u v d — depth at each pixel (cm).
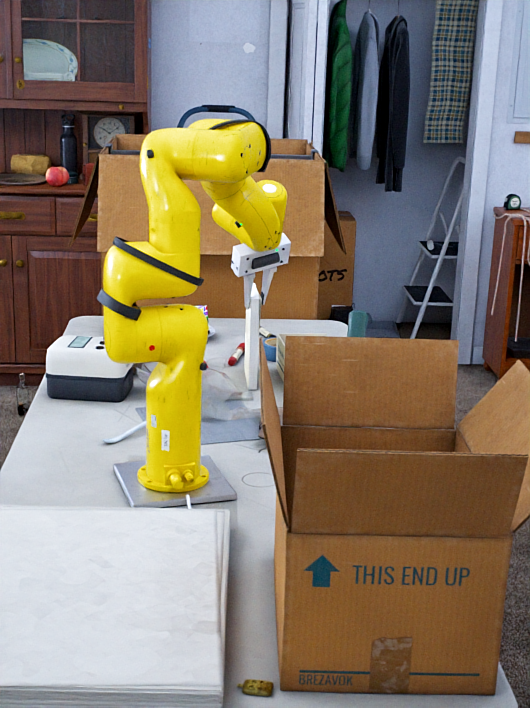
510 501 125.4
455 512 126.6
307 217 296.2
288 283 307.6
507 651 282.3
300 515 126.8
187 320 181.9
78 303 456.7
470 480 123.2
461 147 563.9
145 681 130.4
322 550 129.5
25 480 193.5
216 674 132.3
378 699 134.3
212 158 177.1
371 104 502.1
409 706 133.2
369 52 495.2
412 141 561.7
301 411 162.5
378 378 162.1
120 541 164.8
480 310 513.8
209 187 198.9
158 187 175.7
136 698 129.4
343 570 130.3
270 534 176.4
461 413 455.8
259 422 224.7
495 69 480.1
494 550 129.9
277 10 468.2
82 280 453.9
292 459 164.3
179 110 480.0
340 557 129.8
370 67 496.9
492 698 135.3
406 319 589.5
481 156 491.0
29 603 146.7
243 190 201.9
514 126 489.4
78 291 455.2
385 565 130.2
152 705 129.9
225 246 294.5
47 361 232.7
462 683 135.1
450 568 130.5
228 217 213.2
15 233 447.0
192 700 129.8
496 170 494.8
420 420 163.1
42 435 214.3
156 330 179.8
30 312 457.5
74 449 208.0
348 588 131.0
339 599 131.5
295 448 163.8
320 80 445.9
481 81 481.3
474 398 473.9
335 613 132.0
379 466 121.8
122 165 294.0
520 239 465.4
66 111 474.6
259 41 473.1
